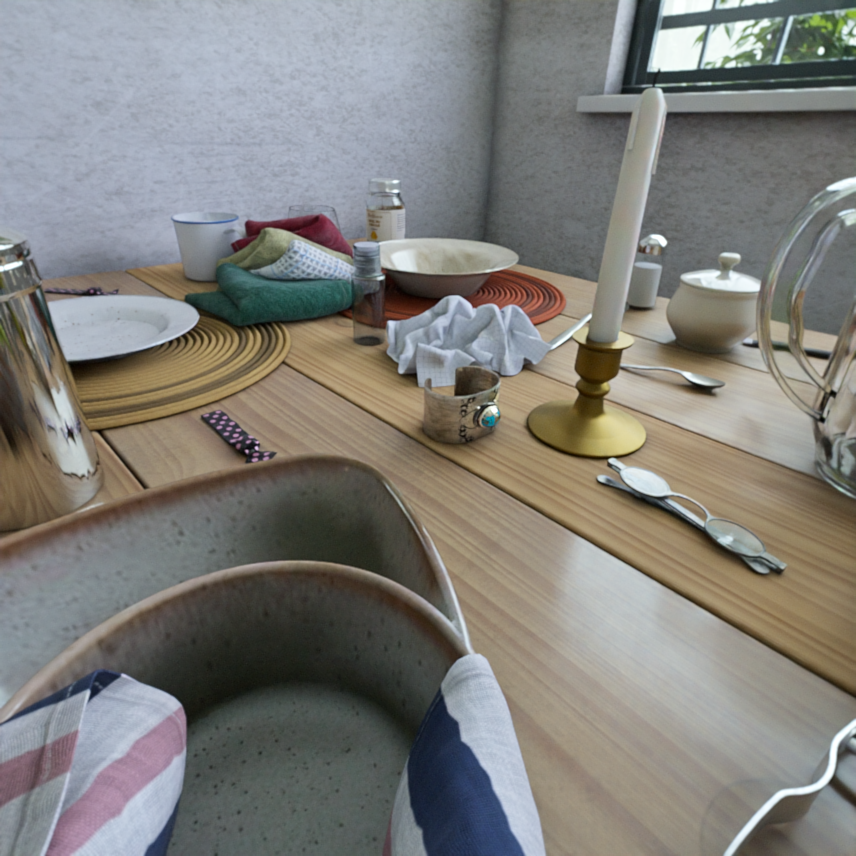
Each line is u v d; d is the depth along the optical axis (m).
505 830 0.113
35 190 0.737
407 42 1.024
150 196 0.829
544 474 0.369
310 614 0.204
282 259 0.651
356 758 0.195
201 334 0.574
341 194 1.045
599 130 1.071
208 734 0.201
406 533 0.224
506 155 1.239
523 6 1.106
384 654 0.199
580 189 1.136
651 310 0.697
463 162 1.223
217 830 0.176
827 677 0.242
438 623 0.177
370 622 0.198
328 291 0.629
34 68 0.696
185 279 0.774
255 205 0.941
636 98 0.968
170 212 0.855
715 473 0.375
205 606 0.193
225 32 0.819
